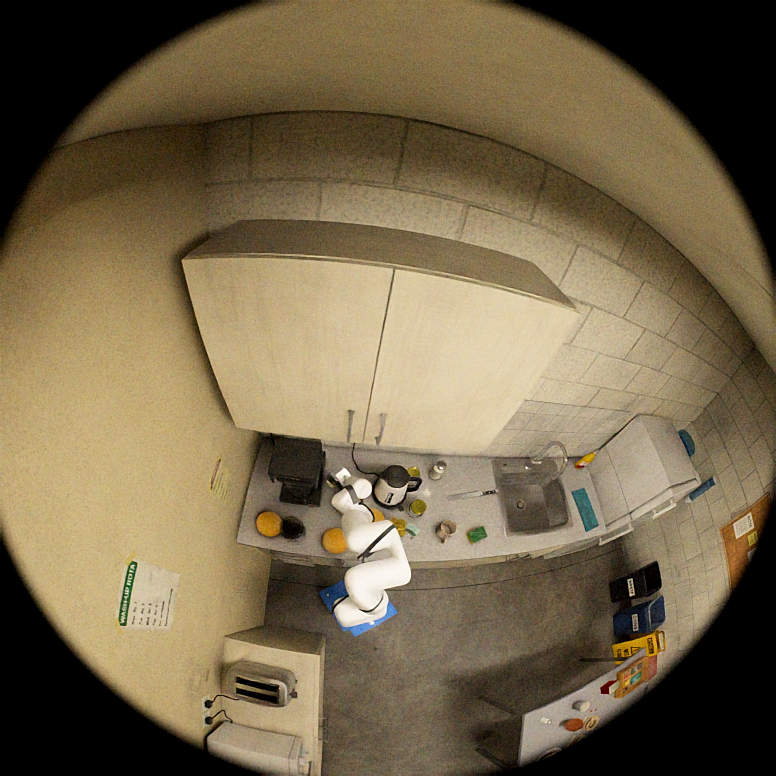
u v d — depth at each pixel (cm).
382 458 152.1
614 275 72.6
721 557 69.9
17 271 11.9
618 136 13.0
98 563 28.5
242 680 57.8
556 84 9.8
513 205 62.1
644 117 6.6
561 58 5.8
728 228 10.1
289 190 61.0
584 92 8.7
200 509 80.0
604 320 87.1
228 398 78.1
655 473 107.6
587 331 91.8
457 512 134.8
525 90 13.7
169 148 35.3
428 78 17.9
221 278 49.5
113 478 39.5
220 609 82.3
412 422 84.5
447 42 8.7
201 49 6.5
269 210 64.9
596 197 54.5
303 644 99.1
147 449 53.1
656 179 16.7
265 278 50.3
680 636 64.5
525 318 56.0
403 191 62.2
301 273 49.9
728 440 100.8
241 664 65.6
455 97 23.2
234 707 51.0
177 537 62.9
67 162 12.3
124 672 18.4
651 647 80.2
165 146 33.7
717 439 113.7
